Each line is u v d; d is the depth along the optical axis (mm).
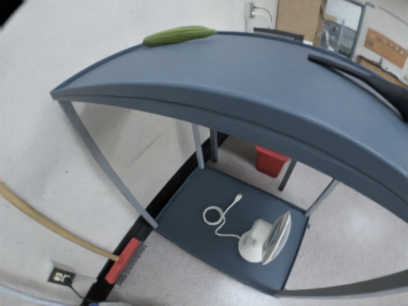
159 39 234
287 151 68
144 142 596
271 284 633
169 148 756
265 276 653
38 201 273
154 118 581
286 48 215
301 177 1075
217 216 806
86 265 511
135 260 728
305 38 989
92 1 117
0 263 142
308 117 52
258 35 309
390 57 1475
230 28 620
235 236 753
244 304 684
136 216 736
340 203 963
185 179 996
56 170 308
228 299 699
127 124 482
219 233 761
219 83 93
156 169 738
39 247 293
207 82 94
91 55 238
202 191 882
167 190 876
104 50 259
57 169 310
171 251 824
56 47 139
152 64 141
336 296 224
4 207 165
